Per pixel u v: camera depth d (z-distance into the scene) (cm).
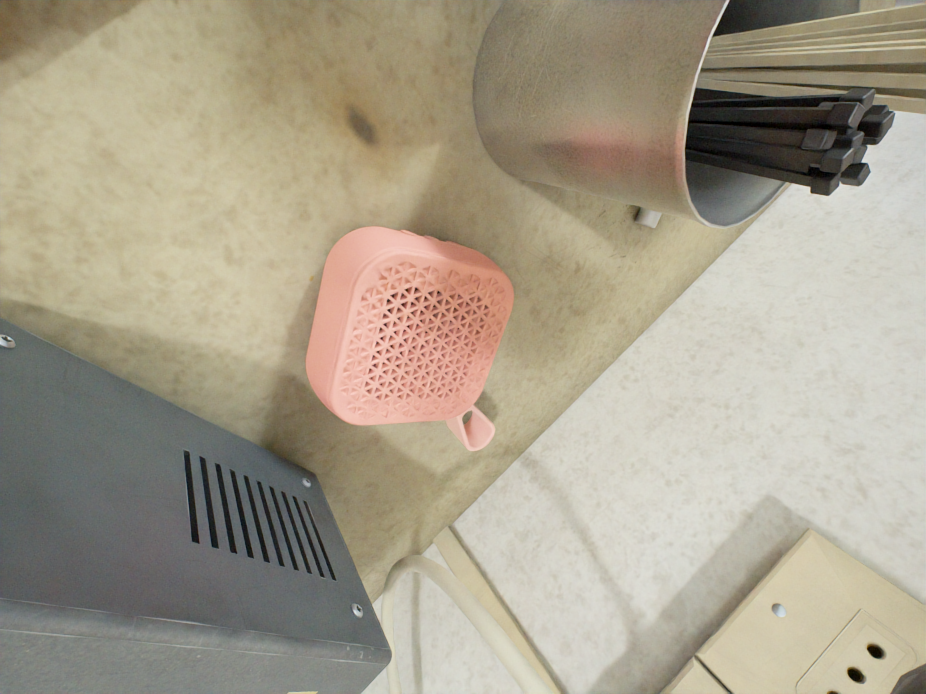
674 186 13.3
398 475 27.7
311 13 14.9
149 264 15.7
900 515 22.2
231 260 17.0
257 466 18.7
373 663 15.0
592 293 29.6
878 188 33.4
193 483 14.5
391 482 27.6
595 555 27.8
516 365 28.8
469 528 32.9
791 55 13.0
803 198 36.0
